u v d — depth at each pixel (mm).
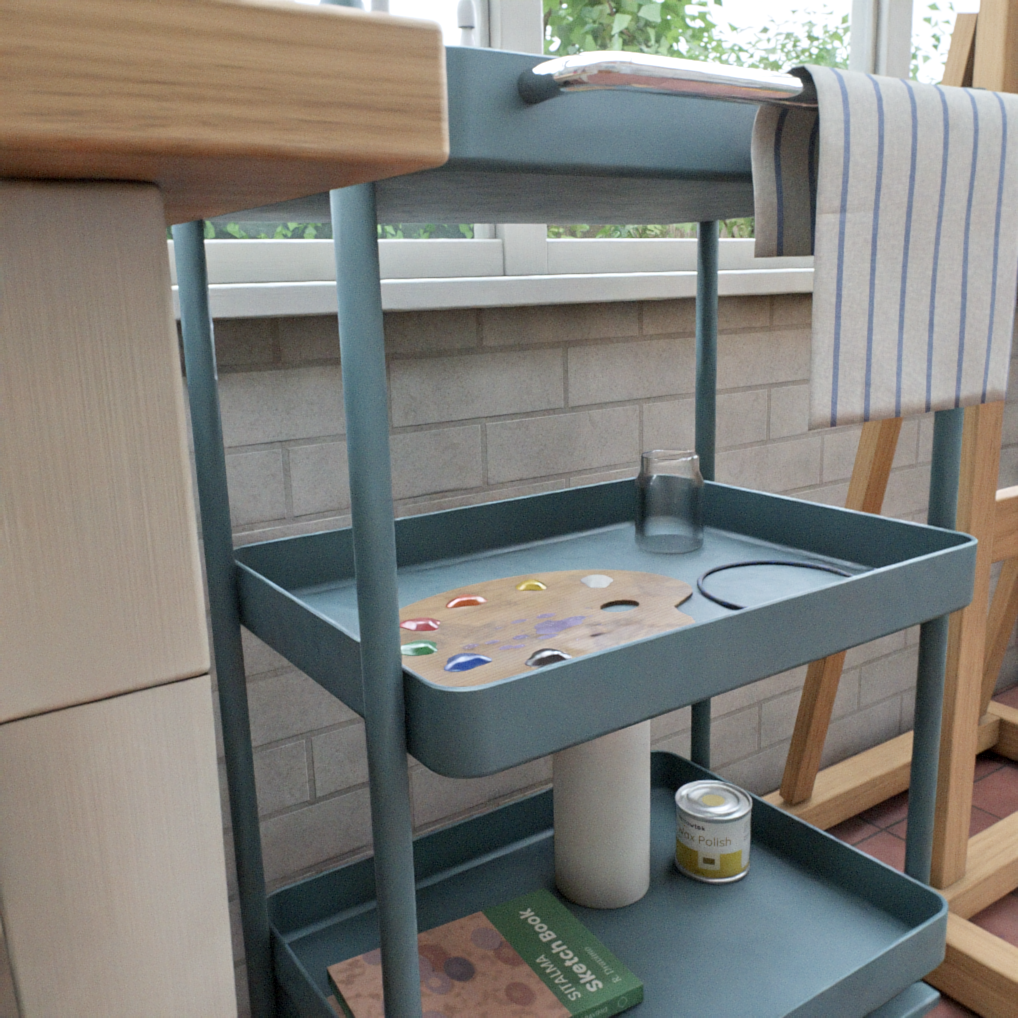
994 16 902
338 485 981
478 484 1075
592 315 1123
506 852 1021
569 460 1140
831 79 503
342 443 976
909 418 1492
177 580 241
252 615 747
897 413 574
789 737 1458
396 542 892
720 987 818
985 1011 984
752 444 1308
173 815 253
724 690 622
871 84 521
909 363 574
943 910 828
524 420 1095
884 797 1364
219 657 762
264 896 816
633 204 706
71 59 171
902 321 565
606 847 910
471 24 768
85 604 230
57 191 213
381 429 500
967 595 761
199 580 245
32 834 234
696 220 933
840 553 883
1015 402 1651
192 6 180
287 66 192
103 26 173
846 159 511
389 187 530
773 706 1425
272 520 949
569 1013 750
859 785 1325
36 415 218
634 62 437
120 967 252
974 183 581
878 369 557
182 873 257
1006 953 988
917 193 551
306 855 1031
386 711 530
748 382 1284
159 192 225
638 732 898
